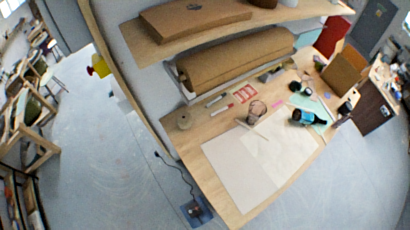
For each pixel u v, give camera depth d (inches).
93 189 53.70
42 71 80.05
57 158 57.04
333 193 57.55
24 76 65.19
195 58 19.48
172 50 11.53
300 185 59.74
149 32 12.09
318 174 61.91
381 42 96.38
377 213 49.44
